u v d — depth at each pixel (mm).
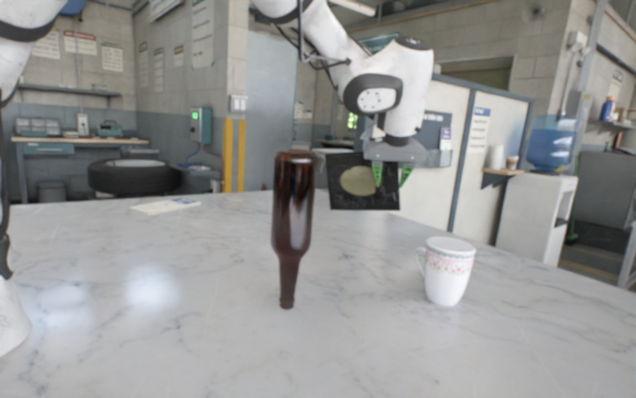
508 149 2514
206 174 2456
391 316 594
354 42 696
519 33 3483
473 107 2063
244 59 2387
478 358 499
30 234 843
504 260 904
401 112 682
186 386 408
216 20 2405
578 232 4263
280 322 552
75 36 3818
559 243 2434
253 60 2450
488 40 3720
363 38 5078
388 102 644
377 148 780
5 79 428
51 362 431
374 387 429
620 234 3956
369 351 497
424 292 691
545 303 682
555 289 750
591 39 3501
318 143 6067
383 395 417
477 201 2388
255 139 2595
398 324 571
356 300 639
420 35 4349
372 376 447
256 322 547
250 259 790
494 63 6263
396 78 625
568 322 617
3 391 382
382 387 429
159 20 3387
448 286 621
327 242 942
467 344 530
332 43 678
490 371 473
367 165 881
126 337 488
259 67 2490
